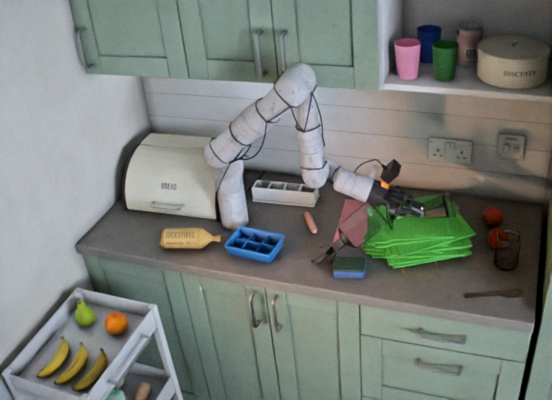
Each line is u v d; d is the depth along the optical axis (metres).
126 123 2.440
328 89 2.239
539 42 1.777
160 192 2.305
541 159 2.096
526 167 2.132
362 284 1.925
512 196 2.209
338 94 2.236
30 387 1.865
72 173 2.174
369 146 2.305
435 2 1.941
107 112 2.318
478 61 1.796
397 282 1.917
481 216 2.152
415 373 2.018
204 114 2.483
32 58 1.916
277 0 1.786
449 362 1.932
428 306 1.819
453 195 2.271
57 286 2.165
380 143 2.283
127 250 2.172
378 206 1.948
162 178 2.304
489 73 1.753
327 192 2.360
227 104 2.420
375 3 1.694
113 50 2.084
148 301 2.291
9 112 1.856
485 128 2.110
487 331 1.814
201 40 1.942
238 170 2.125
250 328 2.174
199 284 2.132
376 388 2.110
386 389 2.096
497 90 1.735
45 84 1.988
